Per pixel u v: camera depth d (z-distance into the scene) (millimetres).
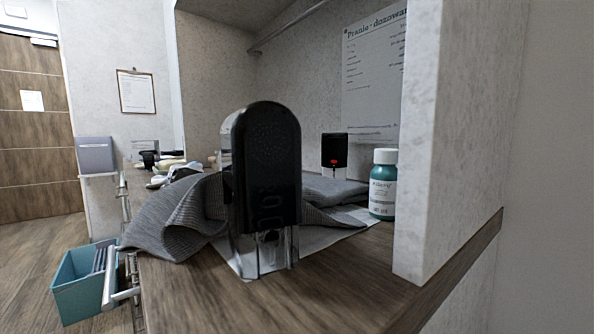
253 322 106
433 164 119
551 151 232
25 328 1123
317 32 465
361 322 105
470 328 225
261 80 661
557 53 223
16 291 1393
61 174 2685
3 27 2307
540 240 245
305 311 112
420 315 129
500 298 277
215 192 191
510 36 196
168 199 210
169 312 113
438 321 155
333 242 179
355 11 389
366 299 120
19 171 2479
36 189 2572
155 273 145
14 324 1148
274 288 129
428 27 112
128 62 1634
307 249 170
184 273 144
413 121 122
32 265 1673
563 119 224
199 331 102
